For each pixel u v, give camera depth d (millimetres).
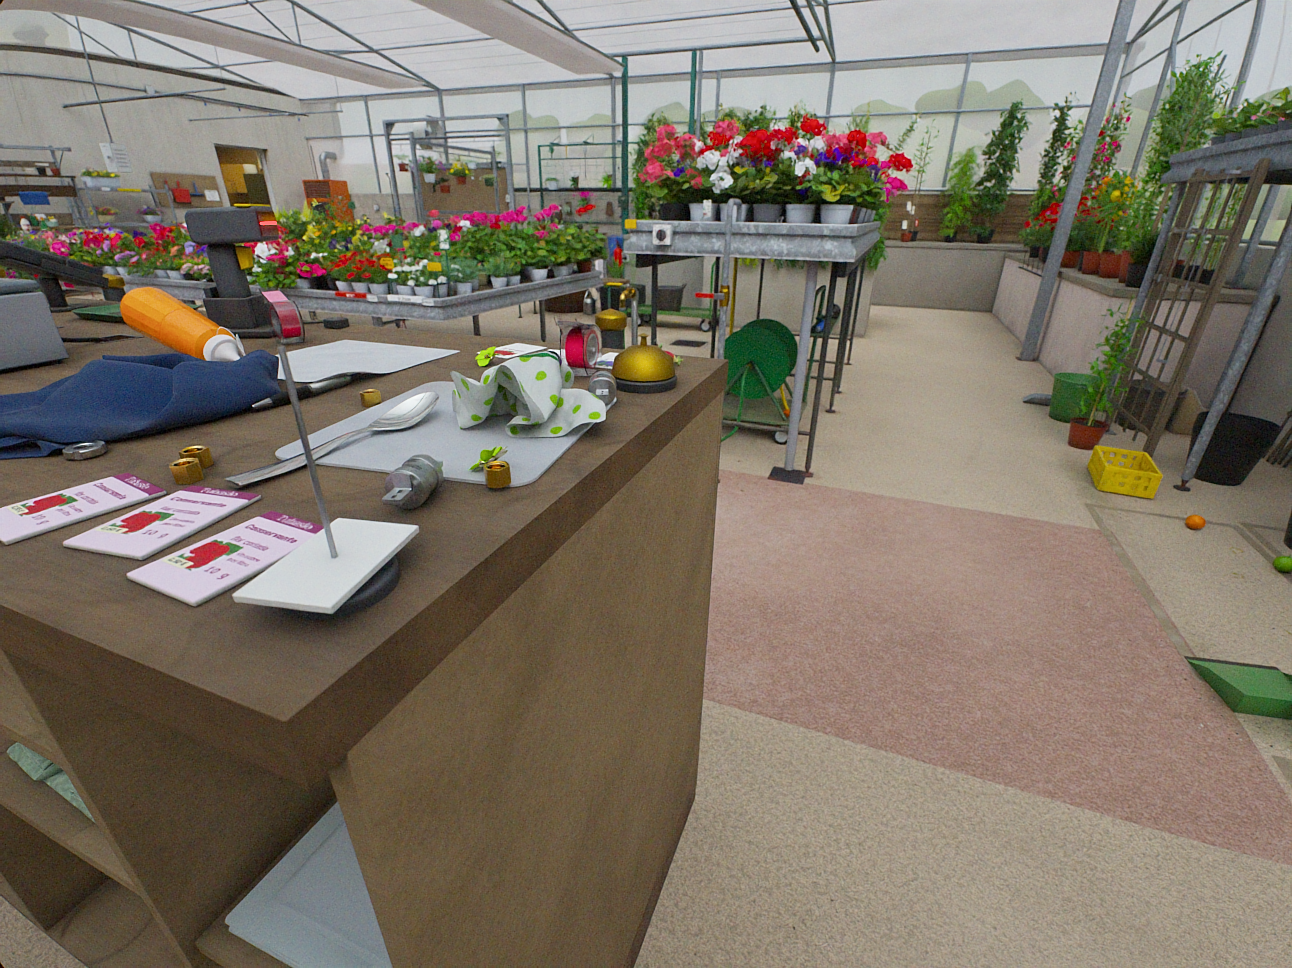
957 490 2557
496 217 4660
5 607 296
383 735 287
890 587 1880
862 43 7310
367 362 776
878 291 7833
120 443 504
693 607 879
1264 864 1071
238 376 581
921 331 6141
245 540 351
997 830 1133
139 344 871
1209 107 3262
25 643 306
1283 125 2387
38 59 7576
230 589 312
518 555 379
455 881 373
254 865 601
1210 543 2159
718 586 1876
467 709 353
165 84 9001
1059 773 1252
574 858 575
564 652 471
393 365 762
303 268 3503
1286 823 1146
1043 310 4759
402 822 312
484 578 347
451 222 4579
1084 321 3947
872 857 1083
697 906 1002
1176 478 2704
